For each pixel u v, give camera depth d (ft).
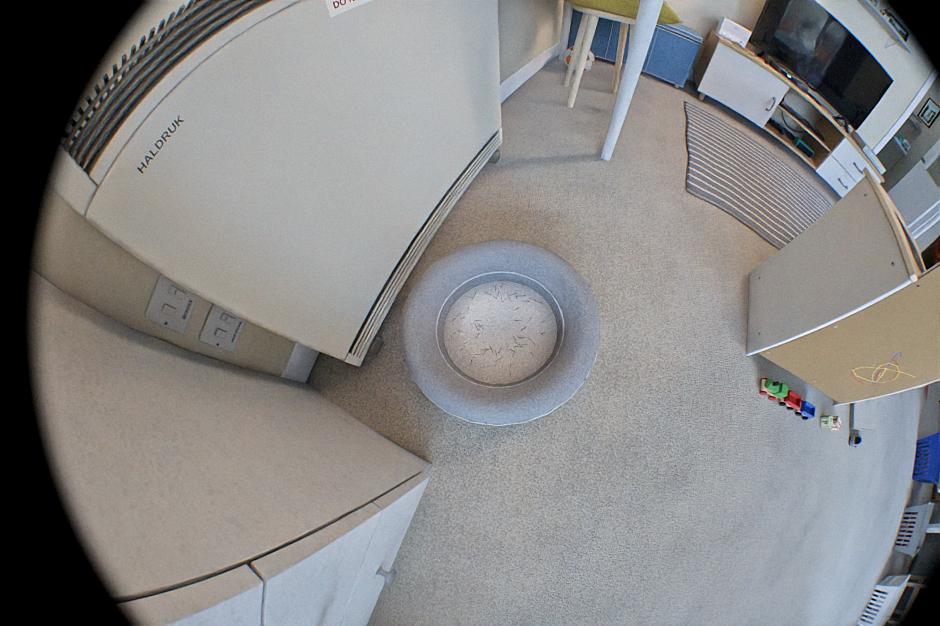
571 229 2.357
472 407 1.487
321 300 1.255
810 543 1.231
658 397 1.897
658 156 2.781
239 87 0.361
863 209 0.742
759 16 1.438
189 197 0.395
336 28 0.518
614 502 1.653
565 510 1.643
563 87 3.300
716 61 2.596
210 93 0.275
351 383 1.907
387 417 1.837
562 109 3.046
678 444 1.776
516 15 2.096
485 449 1.785
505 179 2.551
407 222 1.754
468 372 1.792
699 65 3.301
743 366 1.962
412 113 1.249
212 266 0.582
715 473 1.678
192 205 0.419
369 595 0.951
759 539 1.402
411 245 2.016
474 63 1.442
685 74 3.240
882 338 0.753
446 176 1.947
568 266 1.774
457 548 1.535
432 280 1.735
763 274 1.997
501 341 1.879
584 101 3.156
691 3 2.232
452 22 1.001
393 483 1.125
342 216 1.173
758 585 1.191
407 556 1.489
